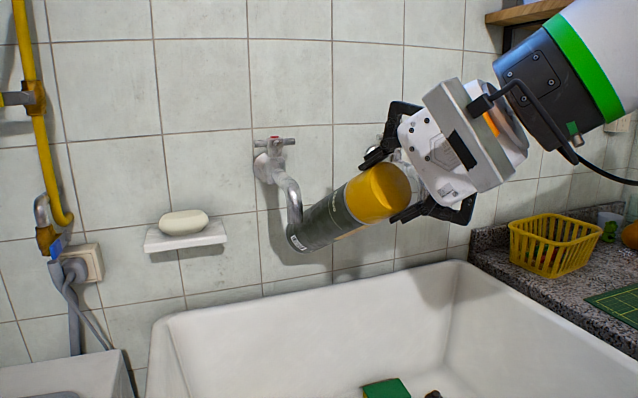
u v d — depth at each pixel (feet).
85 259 1.780
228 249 2.153
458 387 2.561
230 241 2.143
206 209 2.041
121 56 1.673
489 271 2.621
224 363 2.184
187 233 1.834
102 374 1.688
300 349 2.345
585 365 1.706
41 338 1.913
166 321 1.994
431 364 2.792
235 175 2.042
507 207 2.858
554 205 3.075
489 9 2.282
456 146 0.881
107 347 1.879
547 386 1.915
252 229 2.168
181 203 1.983
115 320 2.036
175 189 1.951
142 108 1.777
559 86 0.821
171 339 2.004
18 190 1.676
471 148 0.850
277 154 1.857
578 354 1.745
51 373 1.675
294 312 2.272
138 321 2.087
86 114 1.693
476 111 0.830
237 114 1.949
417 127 1.159
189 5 1.709
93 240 1.873
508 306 2.203
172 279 2.087
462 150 0.872
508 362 2.193
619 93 0.766
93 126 1.720
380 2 2.026
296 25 1.912
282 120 2.042
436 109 0.886
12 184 1.659
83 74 1.638
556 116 0.857
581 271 2.408
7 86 1.536
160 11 1.673
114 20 1.616
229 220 2.105
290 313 2.264
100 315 1.997
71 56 1.597
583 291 2.150
